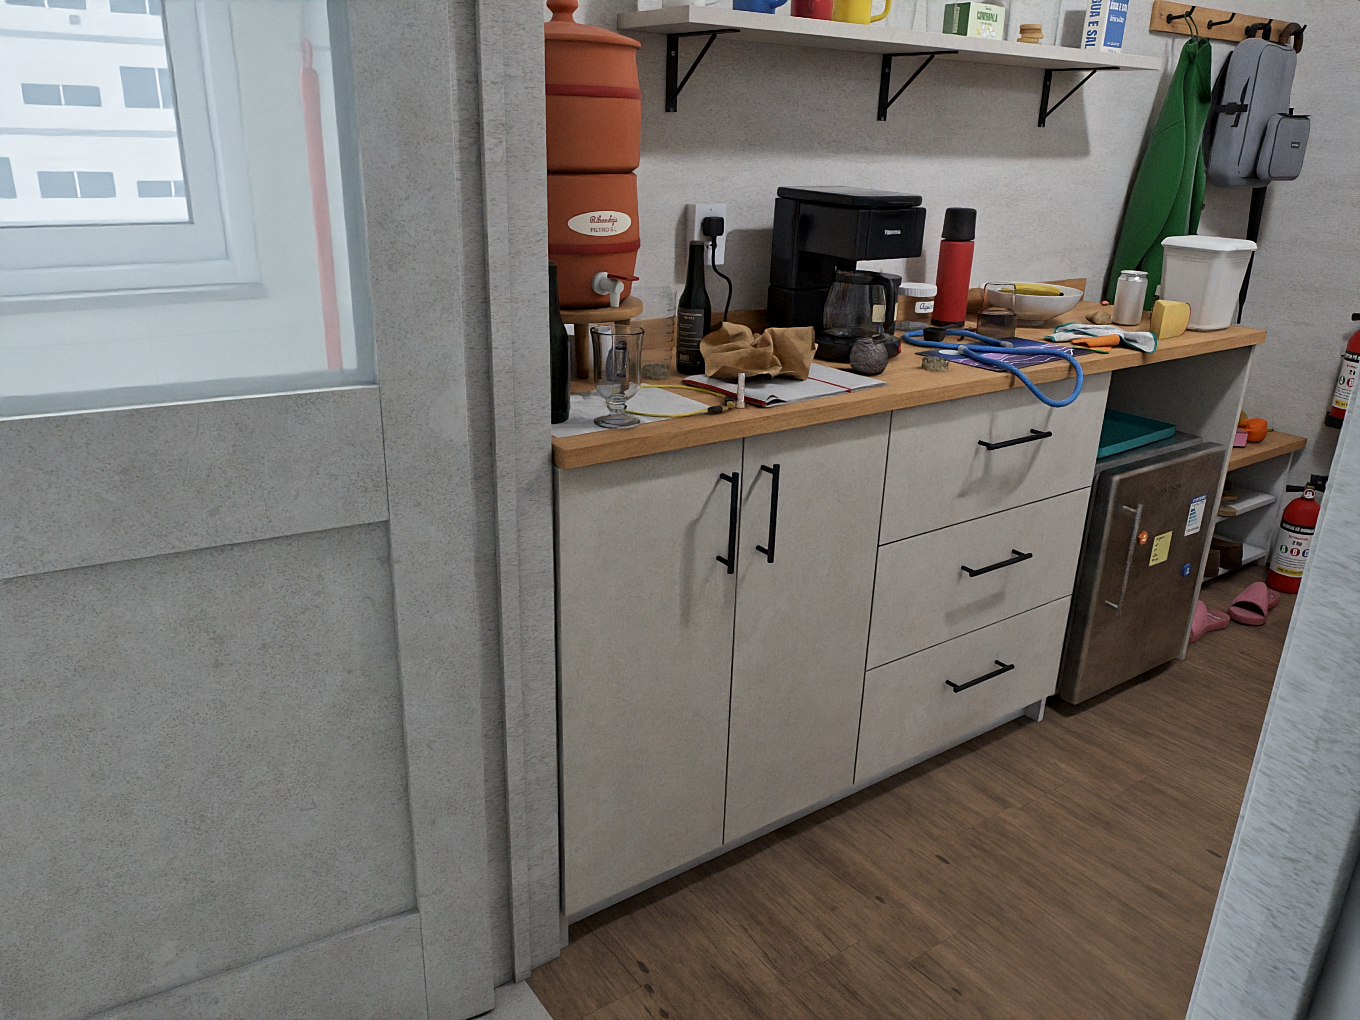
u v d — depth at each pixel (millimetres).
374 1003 1496
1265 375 3353
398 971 1499
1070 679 2459
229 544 1197
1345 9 2983
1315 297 3189
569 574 1492
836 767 2016
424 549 1305
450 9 1160
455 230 1196
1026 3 2386
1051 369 1998
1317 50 3061
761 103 2039
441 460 1278
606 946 1755
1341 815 493
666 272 2030
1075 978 1718
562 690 1551
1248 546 3434
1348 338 3135
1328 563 479
